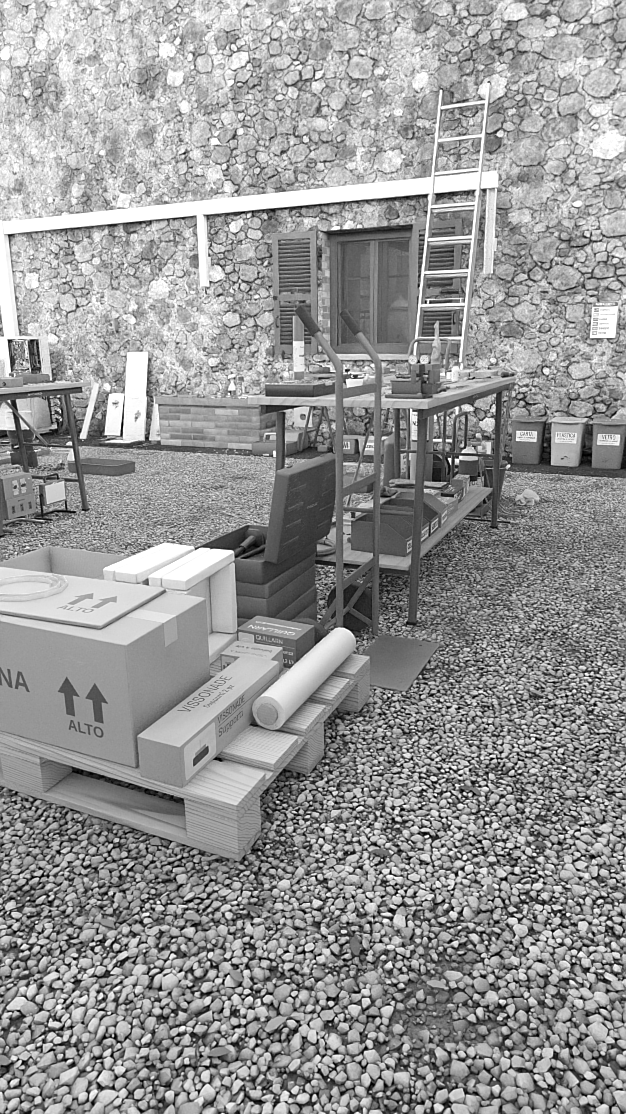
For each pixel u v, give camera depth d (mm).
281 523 2288
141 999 1222
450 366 6787
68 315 8420
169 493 5328
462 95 6160
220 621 2281
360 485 2383
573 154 5952
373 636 2710
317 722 1865
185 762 1558
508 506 4758
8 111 8063
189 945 1331
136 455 7119
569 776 1830
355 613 2692
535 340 6420
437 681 2346
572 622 2836
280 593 2480
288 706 1779
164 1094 1061
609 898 1432
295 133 6829
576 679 2347
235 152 7125
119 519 4541
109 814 1668
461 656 2524
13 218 8380
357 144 6618
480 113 6149
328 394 2846
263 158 7007
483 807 1708
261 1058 1112
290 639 2107
